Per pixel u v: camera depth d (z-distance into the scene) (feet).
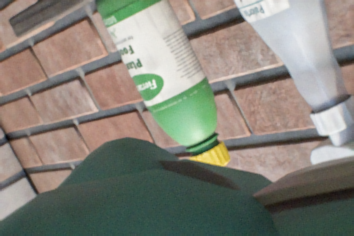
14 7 4.684
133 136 4.287
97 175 0.167
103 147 0.180
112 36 2.776
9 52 5.135
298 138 3.207
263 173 3.480
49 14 2.787
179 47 2.748
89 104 4.513
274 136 3.327
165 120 2.784
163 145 4.071
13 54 5.099
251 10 2.140
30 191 5.880
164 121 2.789
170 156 0.188
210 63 3.390
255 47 3.103
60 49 4.482
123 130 4.347
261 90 3.206
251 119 3.353
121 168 0.166
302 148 3.182
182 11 3.393
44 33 4.595
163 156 0.179
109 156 0.171
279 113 3.185
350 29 2.683
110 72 4.153
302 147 3.179
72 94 4.628
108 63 4.161
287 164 3.311
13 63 5.116
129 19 2.709
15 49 5.035
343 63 2.784
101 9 2.750
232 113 3.454
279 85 3.102
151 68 2.734
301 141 3.178
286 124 3.183
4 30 4.960
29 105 5.246
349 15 2.657
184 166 0.166
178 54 2.742
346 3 2.642
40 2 2.798
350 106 2.171
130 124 4.250
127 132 4.321
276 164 3.373
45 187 5.742
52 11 2.758
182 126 2.776
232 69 3.288
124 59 2.786
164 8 2.744
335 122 2.165
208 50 3.358
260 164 3.466
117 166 0.167
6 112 5.647
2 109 5.682
